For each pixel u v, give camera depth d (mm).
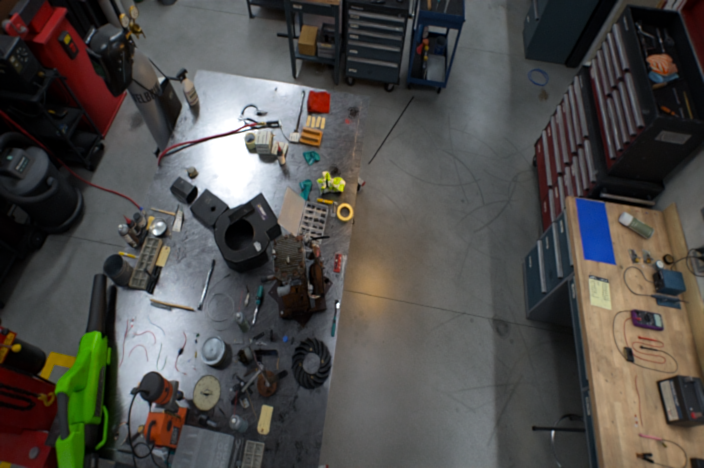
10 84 3007
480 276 3385
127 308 2272
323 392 2096
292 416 2043
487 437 2849
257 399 2075
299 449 1979
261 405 2063
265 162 2732
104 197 3655
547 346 3138
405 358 3078
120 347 2177
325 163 2738
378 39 3748
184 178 2663
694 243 2351
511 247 3509
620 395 2117
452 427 2873
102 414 2031
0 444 2252
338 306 2293
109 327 2223
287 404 2067
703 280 2259
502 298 3304
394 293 3305
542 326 3207
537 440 2847
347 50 3905
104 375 2058
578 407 2947
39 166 3063
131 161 3835
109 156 3856
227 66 4415
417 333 3164
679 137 2283
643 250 2491
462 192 3750
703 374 2167
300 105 2932
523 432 2868
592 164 2741
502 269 3417
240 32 4660
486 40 4679
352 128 2877
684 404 1956
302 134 2782
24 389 2054
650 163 2476
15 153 2978
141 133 3985
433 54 4349
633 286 2387
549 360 3092
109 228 3518
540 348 3130
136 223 2453
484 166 3886
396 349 3107
